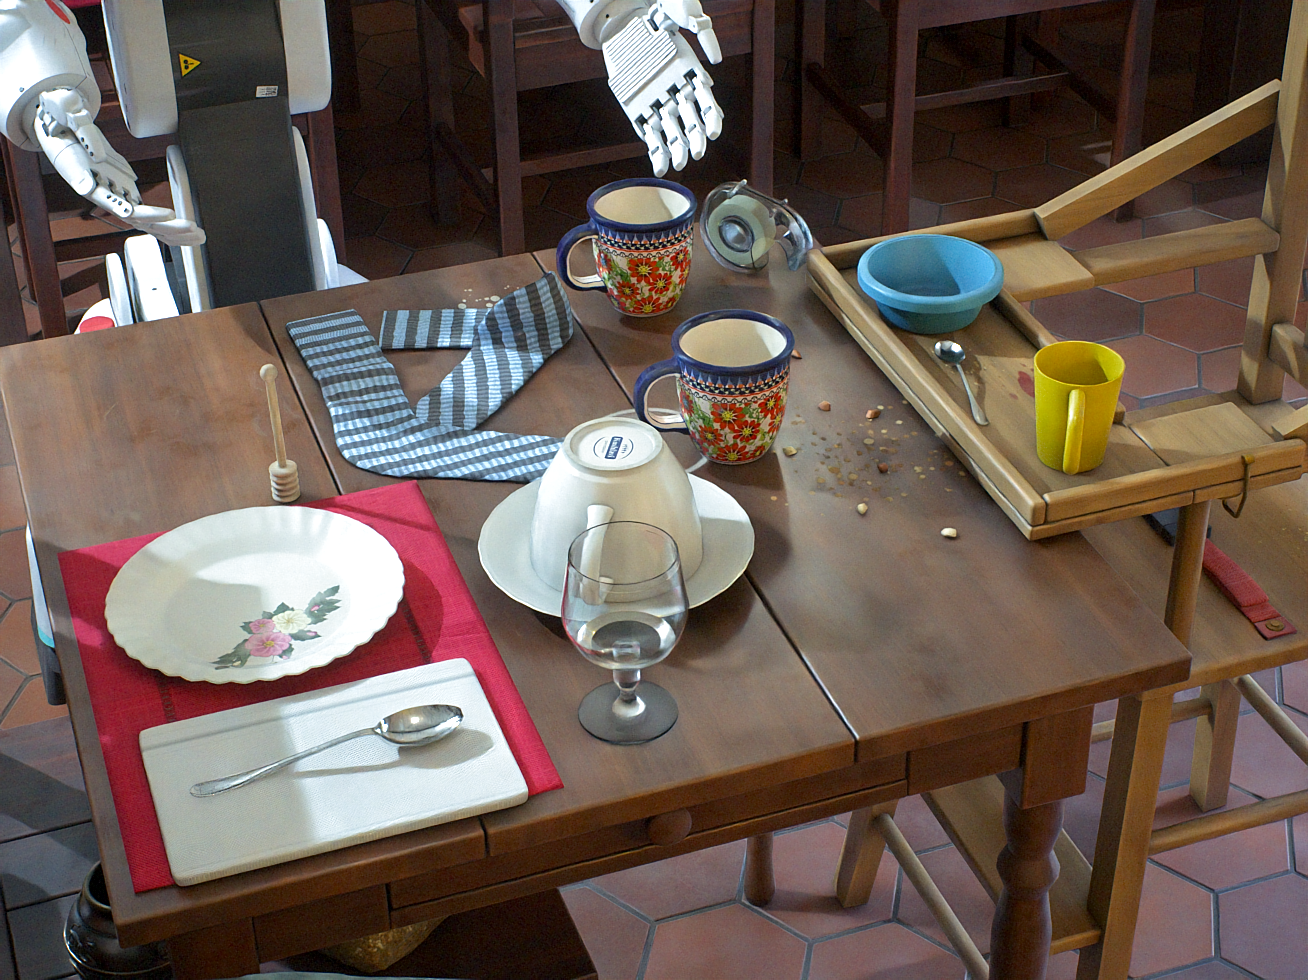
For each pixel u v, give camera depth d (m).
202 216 2.214
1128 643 1.478
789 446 1.686
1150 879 2.361
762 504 1.622
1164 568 1.844
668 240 1.802
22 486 1.661
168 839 1.323
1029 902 1.655
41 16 1.774
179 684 1.456
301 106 2.228
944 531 1.584
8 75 1.767
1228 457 1.596
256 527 1.579
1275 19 3.642
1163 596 1.812
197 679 1.429
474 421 1.715
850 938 2.299
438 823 1.340
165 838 1.324
